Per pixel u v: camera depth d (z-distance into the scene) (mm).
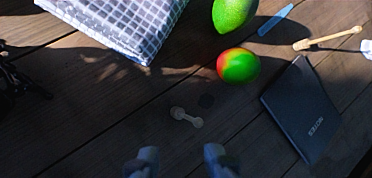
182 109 263
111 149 254
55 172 232
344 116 421
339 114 416
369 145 451
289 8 368
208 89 306
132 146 263
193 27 299
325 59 404
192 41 298
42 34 230
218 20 255
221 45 316
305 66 366
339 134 414
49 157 230
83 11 181
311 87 370
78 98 242
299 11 379
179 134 287
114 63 258
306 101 365
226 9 233
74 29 242
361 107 443
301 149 358
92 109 247
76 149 248
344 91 423
